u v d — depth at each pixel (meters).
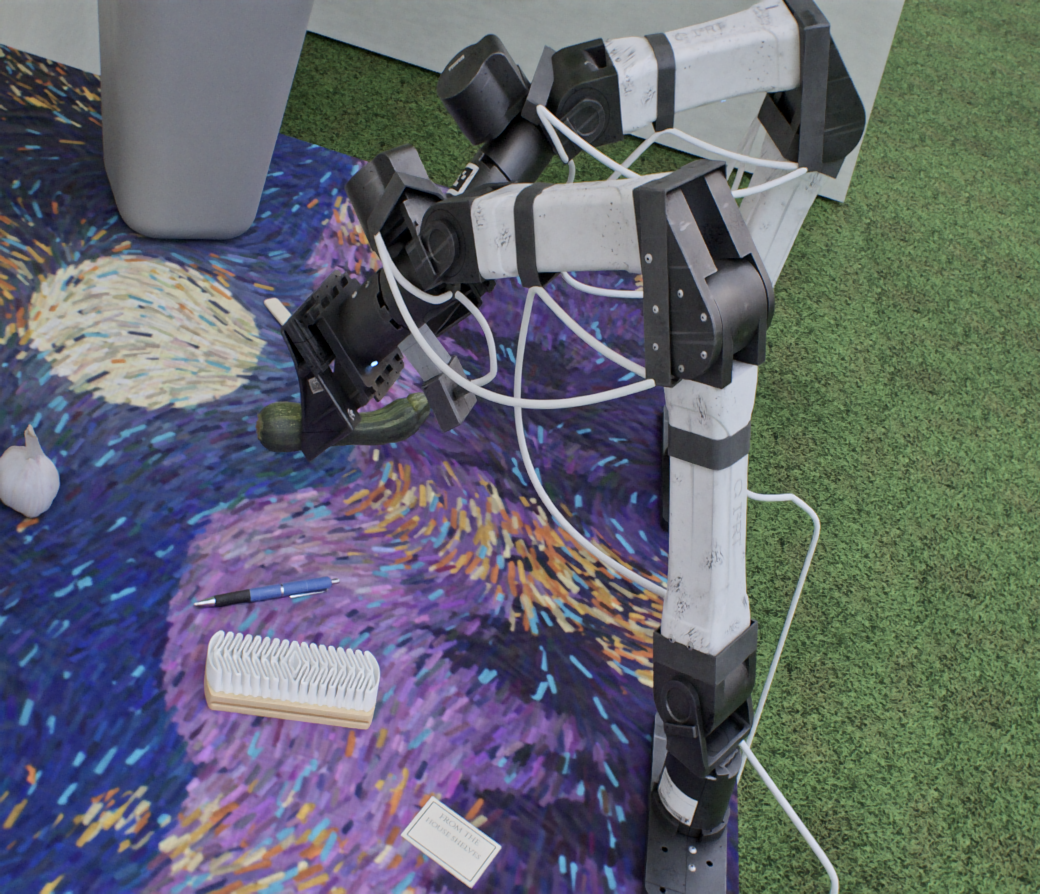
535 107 1.542
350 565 1.587
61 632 1.428
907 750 3.121
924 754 3.125
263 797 1.353
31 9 2.976
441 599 1.585
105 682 1.399
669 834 1.423
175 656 1.442
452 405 1.510
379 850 1.344
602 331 2.016
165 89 1.784
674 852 1.410
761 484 3.639
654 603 1.663
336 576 1.571
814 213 4.691
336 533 1.616
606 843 1.413
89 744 1.346
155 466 1.619
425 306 1.477
